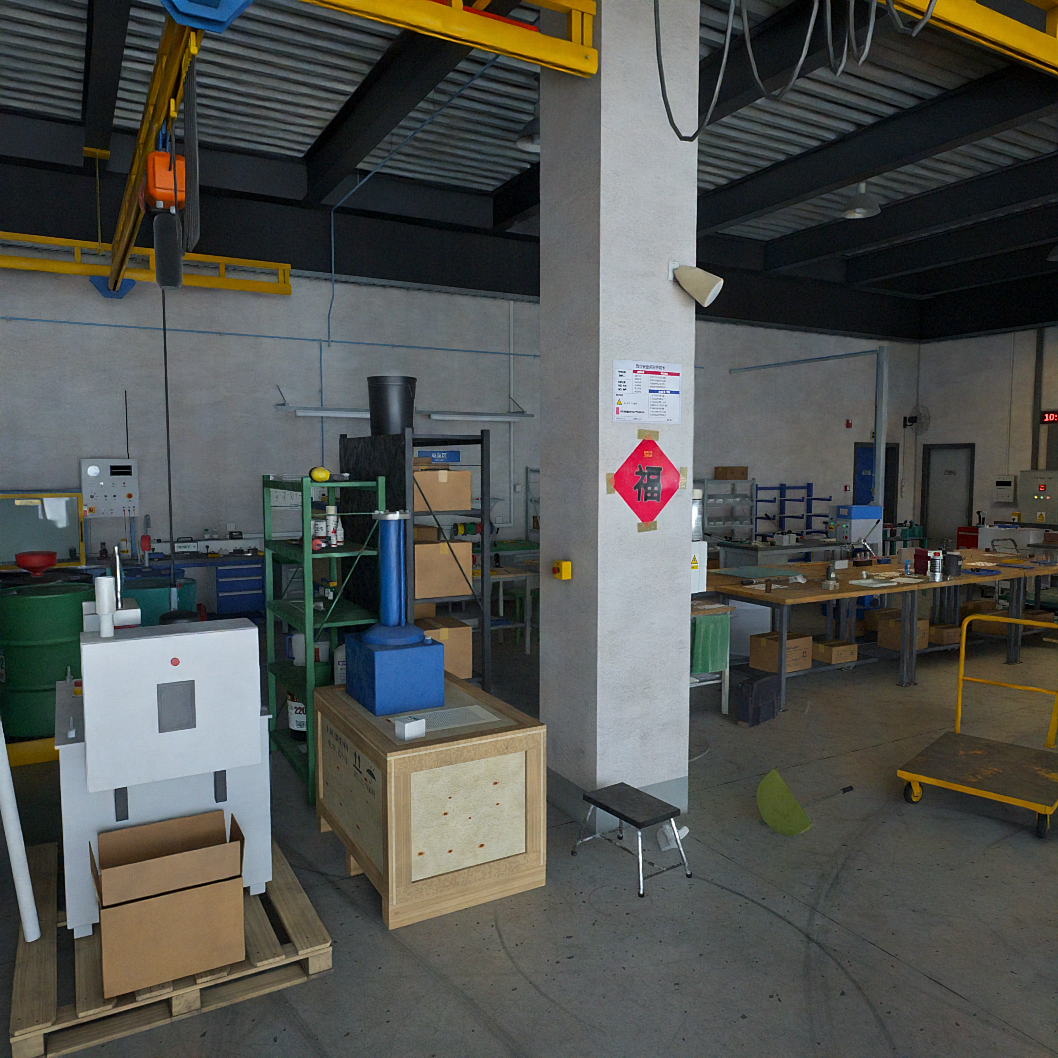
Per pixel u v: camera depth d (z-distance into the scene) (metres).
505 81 7.309
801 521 13.768
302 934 3.039
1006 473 13.619
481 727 3.590
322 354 9.708
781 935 3.242
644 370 4.052
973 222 11.632
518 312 10.930
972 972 3.005
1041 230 10.950
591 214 3.934
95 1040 2.629
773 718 5.950
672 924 3.320
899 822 4.258
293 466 9.631
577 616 4.176
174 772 2.851
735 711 6.156
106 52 5.872
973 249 11.771
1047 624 4.729
